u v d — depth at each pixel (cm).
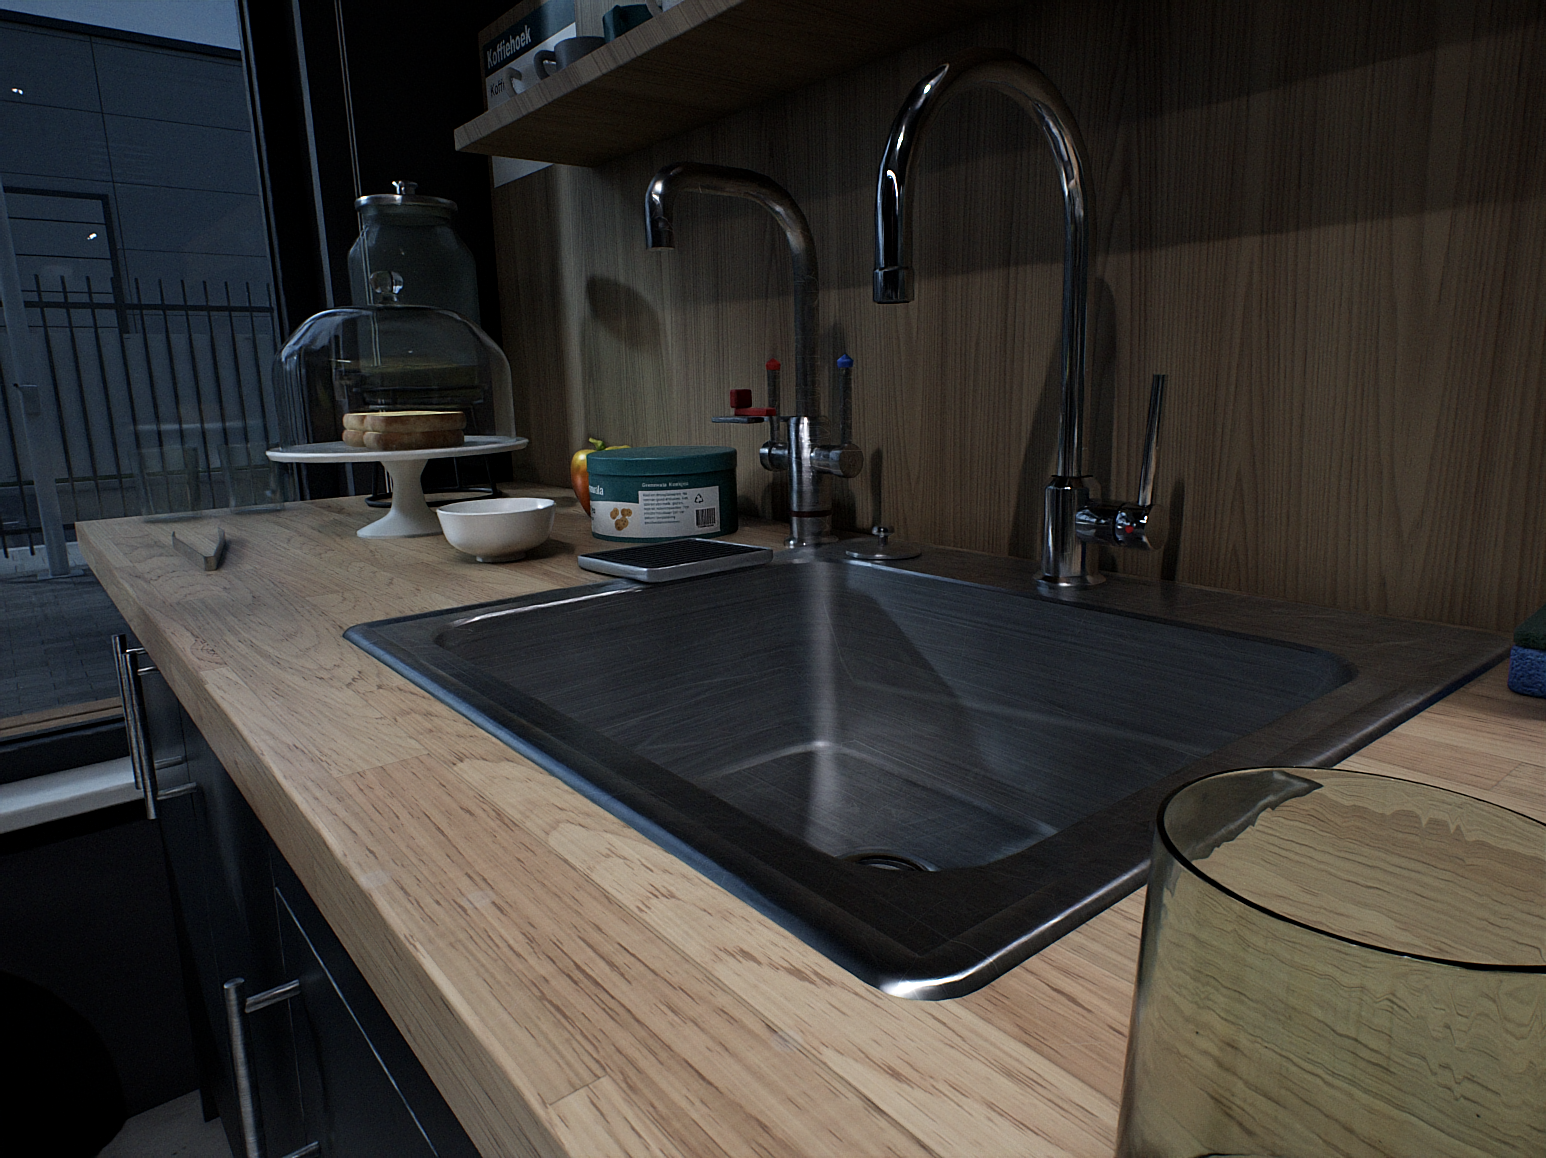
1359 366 62.6
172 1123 145.7
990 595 73.3
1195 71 68.1
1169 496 73.9
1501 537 58.1
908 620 80.1
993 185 82.4
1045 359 80.7
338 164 147.6
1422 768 39.4
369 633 64.1
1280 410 66.8
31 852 135.0
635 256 127.3
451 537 88.4
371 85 149.1
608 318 134.9
